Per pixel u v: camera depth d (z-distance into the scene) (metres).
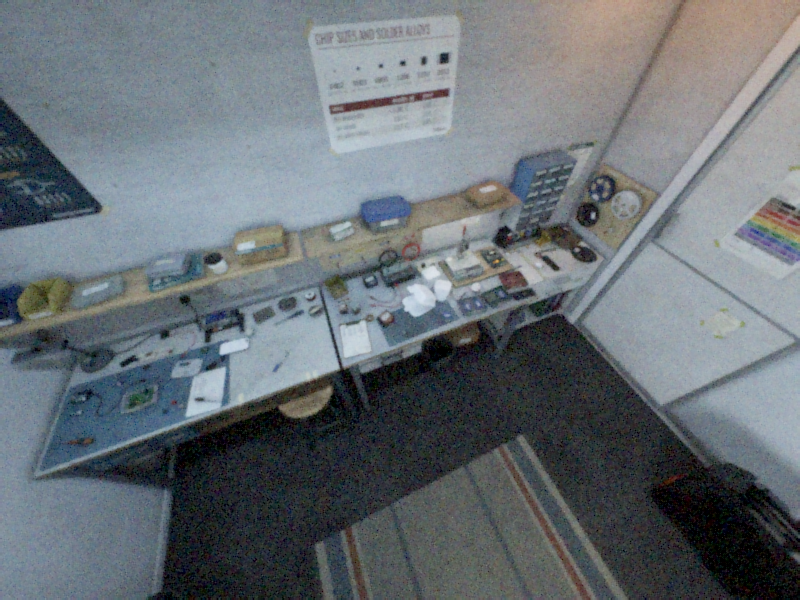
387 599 1.516
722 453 1.842
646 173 1.726
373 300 1.710
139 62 0.863
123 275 1.272
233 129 1.068
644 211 1.785
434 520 1.726
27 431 1.183
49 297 1.111
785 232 1.295
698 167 1.481
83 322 1.394
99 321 1.422
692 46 1.384
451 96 1.281
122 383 1.380
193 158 1.086
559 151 1.742
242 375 1.408
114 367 1.438
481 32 1.146
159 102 0.941
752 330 1.501
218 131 1.056
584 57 1.386
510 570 1.585
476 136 1.474
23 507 1.096
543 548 1.643
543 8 1.168
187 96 0.956
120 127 0.949
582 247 2.189
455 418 2.109
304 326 1.592
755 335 1.496
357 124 1.217
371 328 1.582
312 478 1.871
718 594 1.525
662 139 1.603
